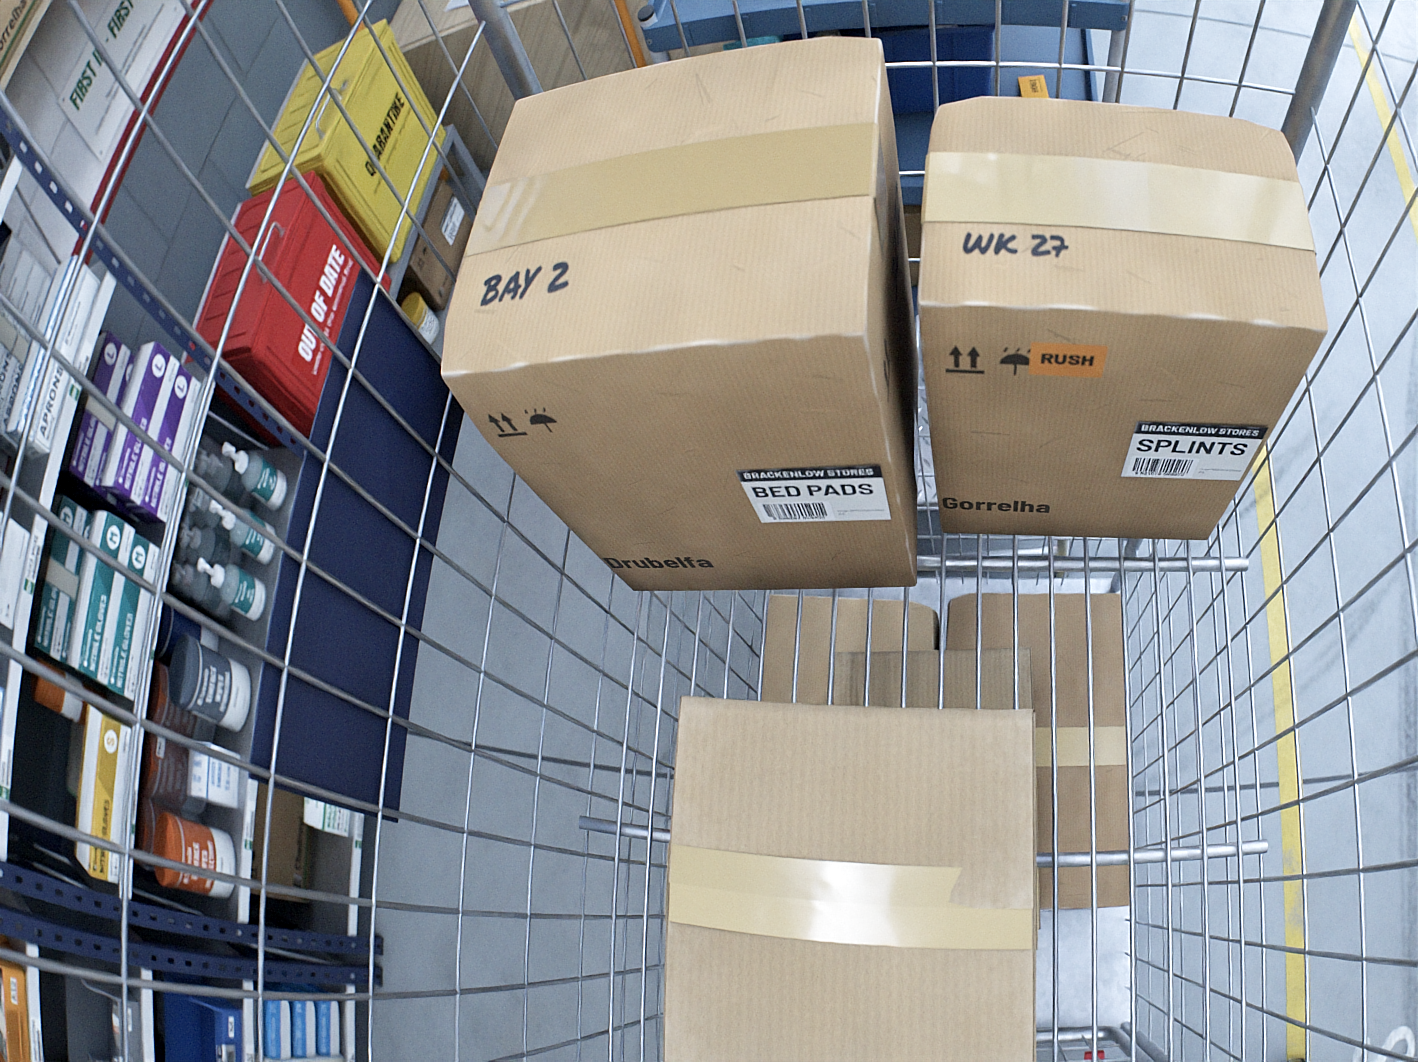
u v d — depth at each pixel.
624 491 0.509
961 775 0.496
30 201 0.464
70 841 0.557
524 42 1.736
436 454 0.427
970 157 0.466
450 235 1.787
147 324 0.903
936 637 1.225
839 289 0.387
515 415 0.416
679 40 0.984
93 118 0.616
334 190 1.245
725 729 0.503
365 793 0.344
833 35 1.287
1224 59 2.219
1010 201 0.454
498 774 1.507
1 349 0.387
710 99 0.435
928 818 0.487
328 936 1.149
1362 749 1.548
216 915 0.865
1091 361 0.473
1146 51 2.216
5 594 0.362
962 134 0.474
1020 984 0.454
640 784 1.518
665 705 1.574
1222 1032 1.367
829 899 0.469
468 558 1.674
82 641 0.553
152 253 0.893
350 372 0.334
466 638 1.607
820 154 0.416
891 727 0.506
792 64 0.444
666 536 0.577
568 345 0.379
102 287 0.569
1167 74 0.528
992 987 0.453
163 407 0.763
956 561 0.705
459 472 1.751
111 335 0.672
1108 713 1.140
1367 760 1.539
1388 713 1.572
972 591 1.450
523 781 1.505
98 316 0.566
